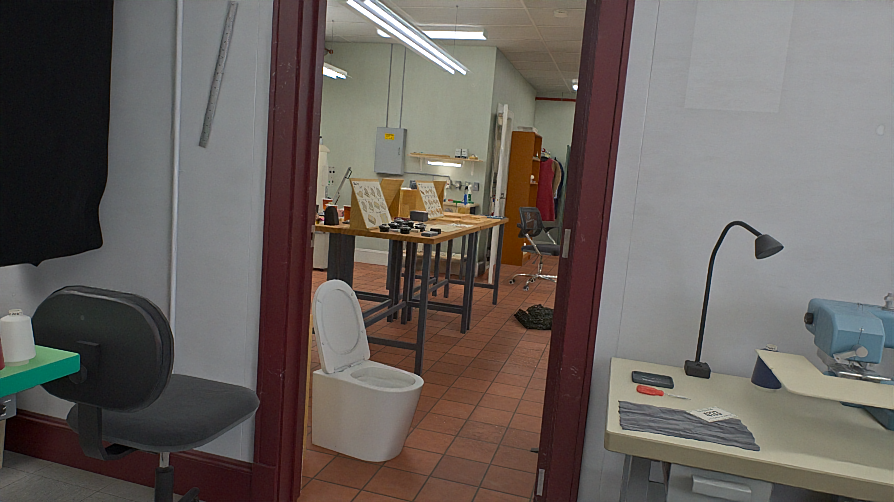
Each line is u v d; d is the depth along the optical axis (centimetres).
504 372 387.9
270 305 201.4
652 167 166.1
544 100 1041.5
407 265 480.2
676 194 165.1
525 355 429.0
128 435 158.4
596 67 166.1
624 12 162.8
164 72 204.9
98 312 149.1
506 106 673.5
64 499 210.6
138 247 215.1
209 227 206.3
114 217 216.6
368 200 380.5
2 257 175.7
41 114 176.7
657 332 170.1
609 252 171.4
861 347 126.8
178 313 213.3
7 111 165.5
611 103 166.0
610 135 166.9
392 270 484.0
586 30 182.0
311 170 202.9
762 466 111.9
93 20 192.0
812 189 156.1
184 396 178.6
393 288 485.4
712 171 162.1
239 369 208.8
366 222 367.4
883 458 117.3
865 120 151.4
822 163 154.9
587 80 175.4
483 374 380.3
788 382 119.6
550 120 1042.1
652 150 165.6
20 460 233.5
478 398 338.7
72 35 185.0
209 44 199.2
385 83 749.2
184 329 213.3
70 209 196.3
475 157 709.4
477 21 601.4
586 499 180.5
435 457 264.5
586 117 169.3
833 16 151.0
